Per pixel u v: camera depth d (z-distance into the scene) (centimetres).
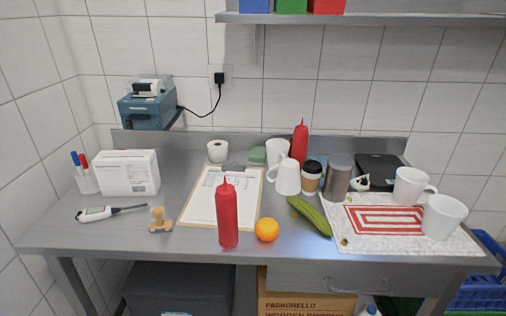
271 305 102.3
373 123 105.8
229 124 108.6
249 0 66.7
